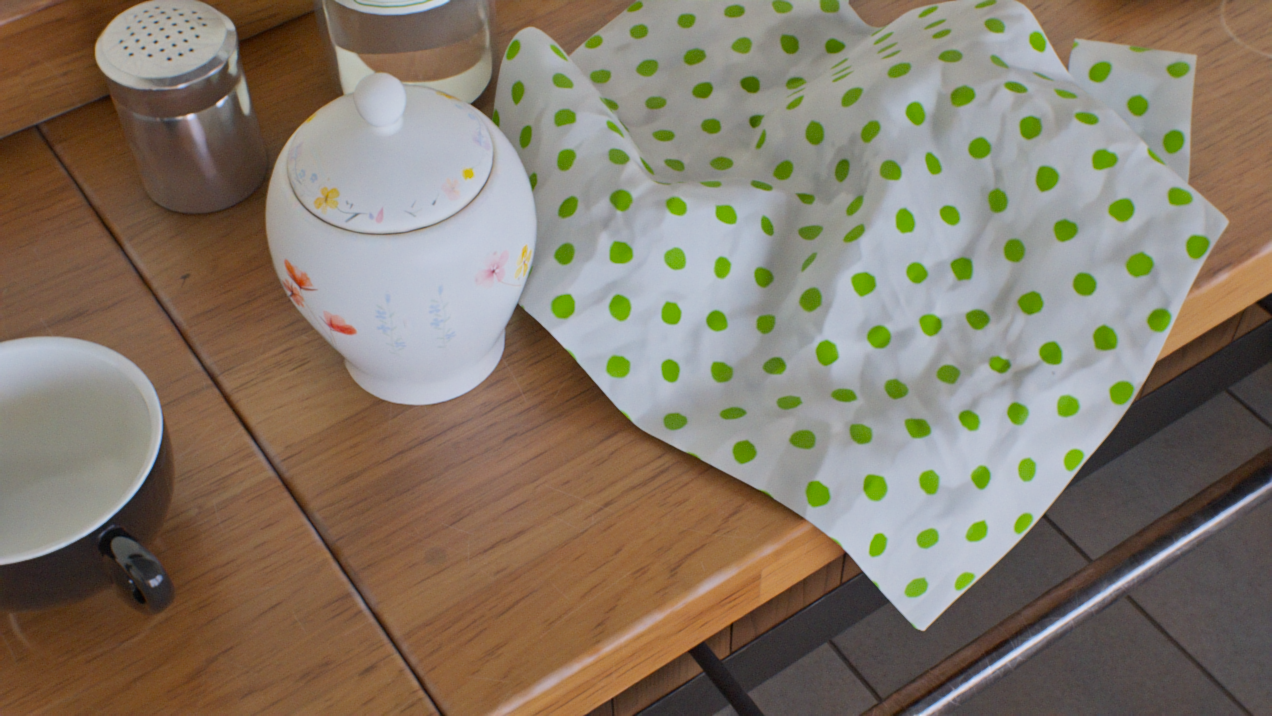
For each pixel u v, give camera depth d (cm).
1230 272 72.2
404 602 62.5
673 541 63.9
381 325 61.7
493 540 64.1
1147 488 193.3
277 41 82.4
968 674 149.5
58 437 65.5
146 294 72.3
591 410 67.9
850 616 180.4
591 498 65.2
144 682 60.6
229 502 65.4
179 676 60.7
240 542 64.3
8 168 77.1
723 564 63.3
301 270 61.4
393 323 61.6
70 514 64.3
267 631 61.8
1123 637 181.3
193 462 66.6
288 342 70.4
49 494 64.9
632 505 65.0
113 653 61.4
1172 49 81.0
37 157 77.5
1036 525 190.3
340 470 66.3
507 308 64.7
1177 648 180.4
